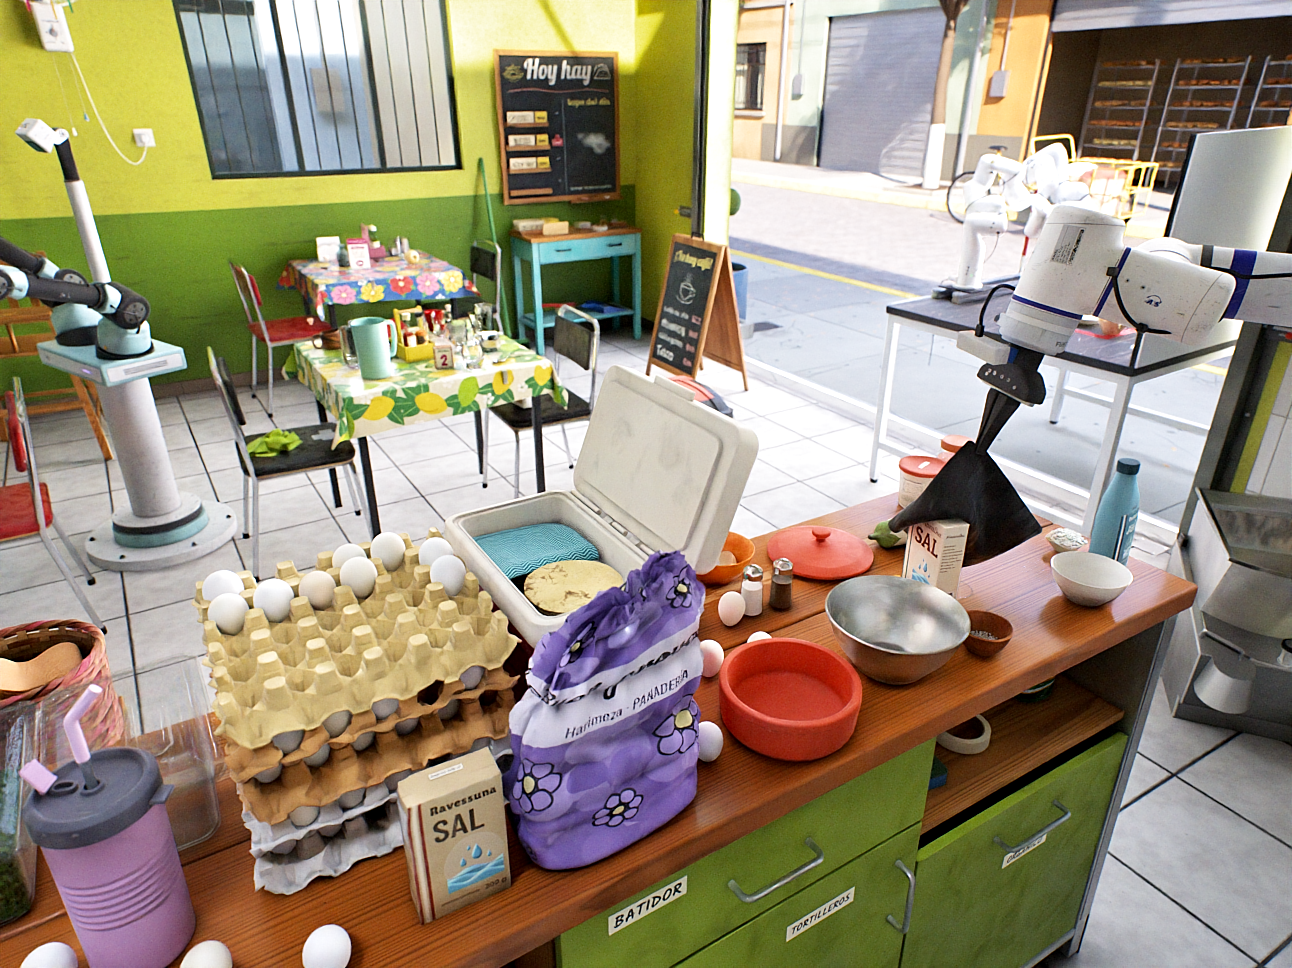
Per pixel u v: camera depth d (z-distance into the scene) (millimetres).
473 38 5404
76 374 3176
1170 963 1906
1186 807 2302
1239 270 1242
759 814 1054
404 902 925
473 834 885
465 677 957
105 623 3068
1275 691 2440
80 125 4565
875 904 1347
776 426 4796
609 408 1246
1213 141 2692
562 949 981
